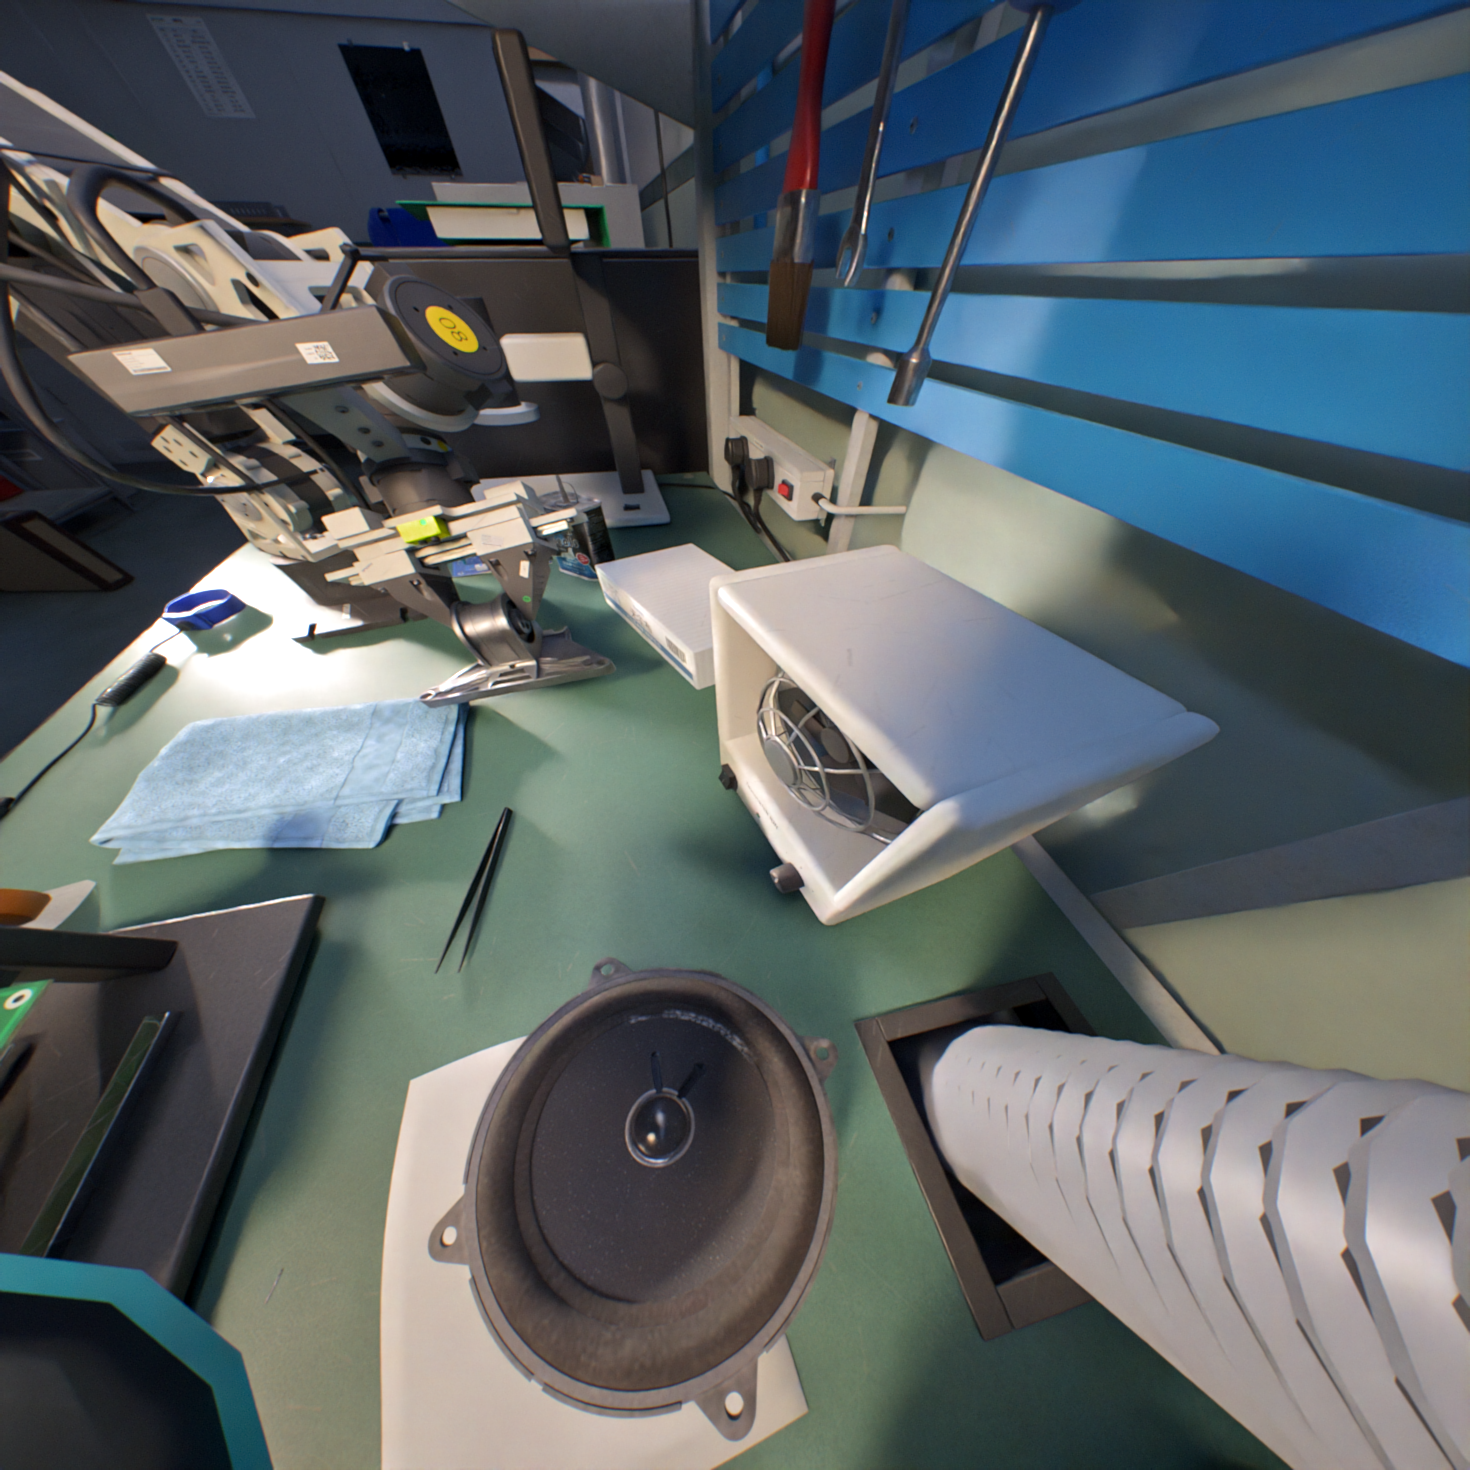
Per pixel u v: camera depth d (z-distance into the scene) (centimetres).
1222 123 17.9
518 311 65.9
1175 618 23.8
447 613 35.3
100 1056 20.9
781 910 27.0
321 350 19.8
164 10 198.1
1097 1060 14.0
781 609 16.5
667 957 25.2
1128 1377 15.6
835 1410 15.1
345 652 45.9
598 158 103.7
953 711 12.6
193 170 233.0
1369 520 13.4
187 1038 21.3
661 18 44.4
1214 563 21.6
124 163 24.7
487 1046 22.3
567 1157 17.0
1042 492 29.2
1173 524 18.1
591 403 77.6
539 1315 13.8
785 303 33.7
